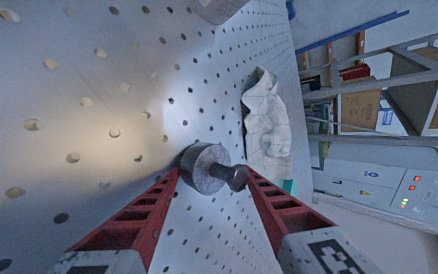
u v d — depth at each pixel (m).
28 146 0.054
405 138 0.701
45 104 0.058
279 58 0.319
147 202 0.068
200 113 0.132
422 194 1.099
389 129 2.356
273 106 0.237
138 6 0.088
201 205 0.132
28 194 0.054
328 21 2.031
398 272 0.451
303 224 0.059
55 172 0.061
